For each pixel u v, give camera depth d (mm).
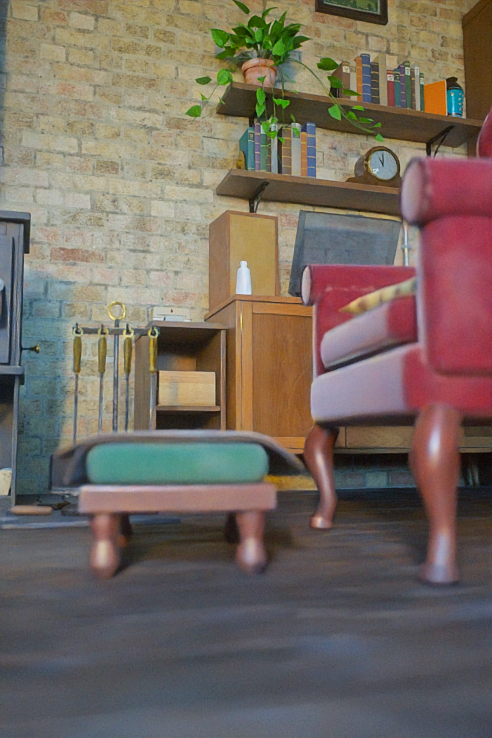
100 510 1050
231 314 2495
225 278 2658
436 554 1007
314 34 3172
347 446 2519
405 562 1193
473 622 801
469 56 3363
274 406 2458
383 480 3048
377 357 1229
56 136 2767
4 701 562
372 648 701
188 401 2433
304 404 2494
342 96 2944
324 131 3139
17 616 834
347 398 1346
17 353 2041
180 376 2434
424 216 1036
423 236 1059
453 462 996
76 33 2833
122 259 2796
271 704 554
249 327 2452
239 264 2676
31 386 2640
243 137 2853
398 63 3300
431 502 1012
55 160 2756
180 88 2947
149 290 2818
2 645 717
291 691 582
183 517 1904
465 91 3385
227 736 495
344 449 2513
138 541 1454
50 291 2697
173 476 1073
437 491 1000
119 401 2733
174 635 751
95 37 2855
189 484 1085
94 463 1073
